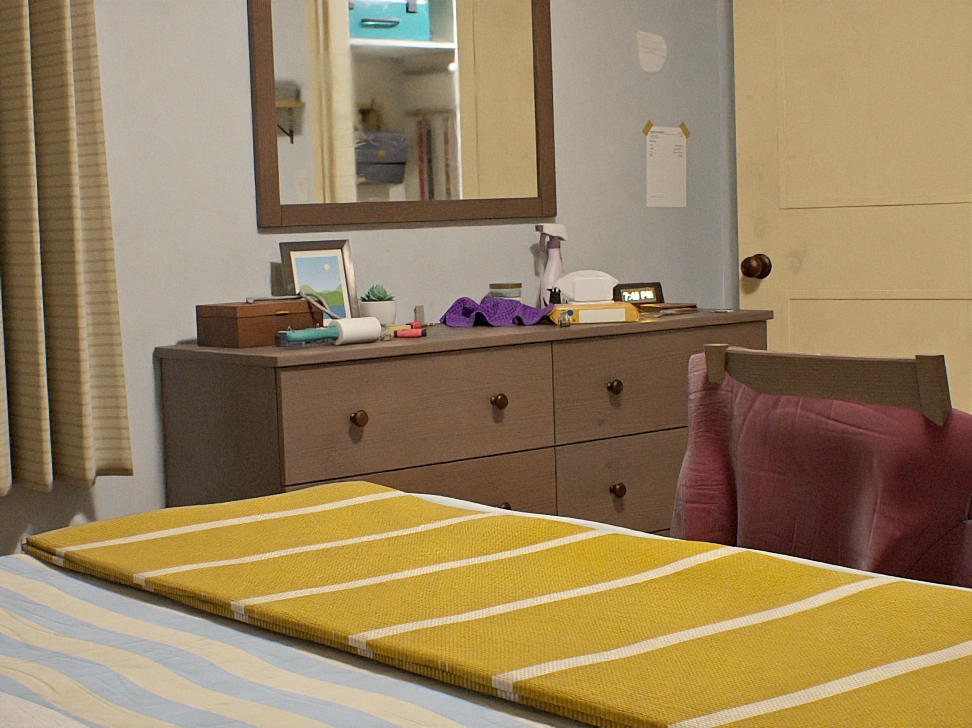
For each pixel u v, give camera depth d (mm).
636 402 3908
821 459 2279
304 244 3806
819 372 2283
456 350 3577
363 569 2103
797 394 2314
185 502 3631
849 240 4185
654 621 1787
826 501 2281
